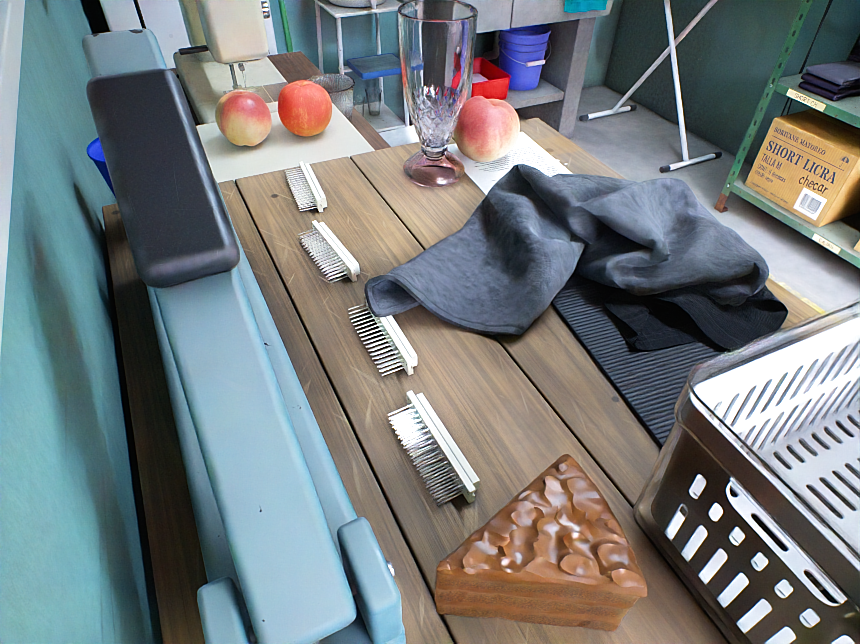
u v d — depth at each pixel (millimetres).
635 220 512
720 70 2603
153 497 380
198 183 285
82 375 362
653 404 442
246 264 484
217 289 285
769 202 2118
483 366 472
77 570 250
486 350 486
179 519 369
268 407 266
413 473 397
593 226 554
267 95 1003
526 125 814
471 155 703
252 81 1050
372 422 428
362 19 2451
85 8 1764
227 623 233
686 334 498
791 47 1865
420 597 337
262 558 240
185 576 342
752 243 2147
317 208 642
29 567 207
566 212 532
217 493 248
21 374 260
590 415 438
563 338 499
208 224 277
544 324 511
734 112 2602
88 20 1714
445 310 507
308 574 241
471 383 459
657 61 2612
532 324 511
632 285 509
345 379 459
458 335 498
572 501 310
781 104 2398
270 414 265
